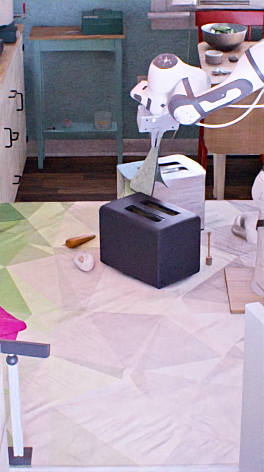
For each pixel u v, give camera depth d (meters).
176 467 2.644
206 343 3.164
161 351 3.129
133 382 2.986
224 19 6.419
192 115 3.272
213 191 6.239
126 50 6.621
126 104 6.752
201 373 3.021
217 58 5.889
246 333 2.369
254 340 2.334
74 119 6.792
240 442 2.484
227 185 6.413
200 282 3.500
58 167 6.695
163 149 6.769
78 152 6.860
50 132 6.603
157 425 2.803
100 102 6.749
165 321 3.282
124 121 6.794
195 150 6.846
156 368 3.048
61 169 6.665
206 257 3.598
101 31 6.335
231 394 2.925
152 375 3.016
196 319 3.290
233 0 6.386
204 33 6.110
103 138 6.837
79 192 6.346
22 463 2.653
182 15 6.459
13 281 3.522
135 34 6.582
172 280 3.464
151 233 3.381
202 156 6.340
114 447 2.720
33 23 6.562
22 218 3.955
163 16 6.462
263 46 3.177
